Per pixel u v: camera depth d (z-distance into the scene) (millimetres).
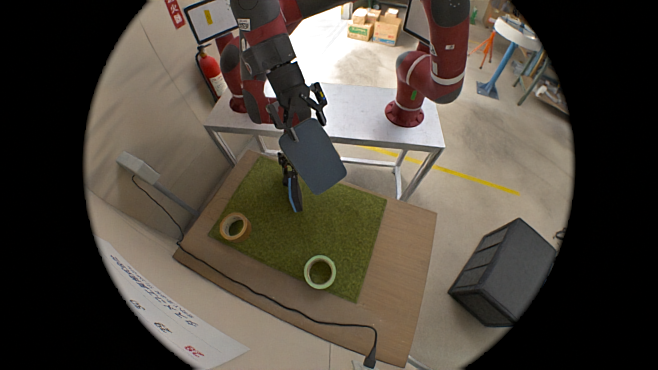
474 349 1169
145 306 228
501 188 1850
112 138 963
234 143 1988
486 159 2035
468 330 1251
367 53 3127
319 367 340
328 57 3068
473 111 2424
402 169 1982
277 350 345
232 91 1067
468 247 1573
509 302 990
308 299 657
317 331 606
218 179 1926
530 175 1921
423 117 1097
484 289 1046
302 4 478
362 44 3286
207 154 1702
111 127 941
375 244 752
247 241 757
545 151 2089
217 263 717
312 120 520
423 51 800
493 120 2344
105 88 839
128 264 343
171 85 1211
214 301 473
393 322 615
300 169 531
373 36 3256
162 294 315
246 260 724
